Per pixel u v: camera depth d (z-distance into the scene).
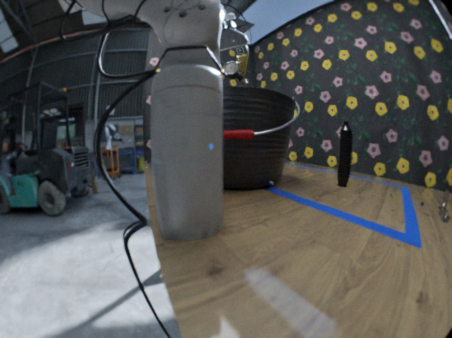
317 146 0.765
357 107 0.507
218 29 0.145
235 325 0.070
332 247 0.136
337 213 0.213
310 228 0.184
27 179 1.158
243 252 0.151
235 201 0.299
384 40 0.248
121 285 0.762
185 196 0.163
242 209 0.262
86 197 2.354
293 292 0.092
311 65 0.677
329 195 0.302
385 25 0.195
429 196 0.166
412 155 0.293
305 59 0.699
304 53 0.690
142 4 0.104
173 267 0.127
